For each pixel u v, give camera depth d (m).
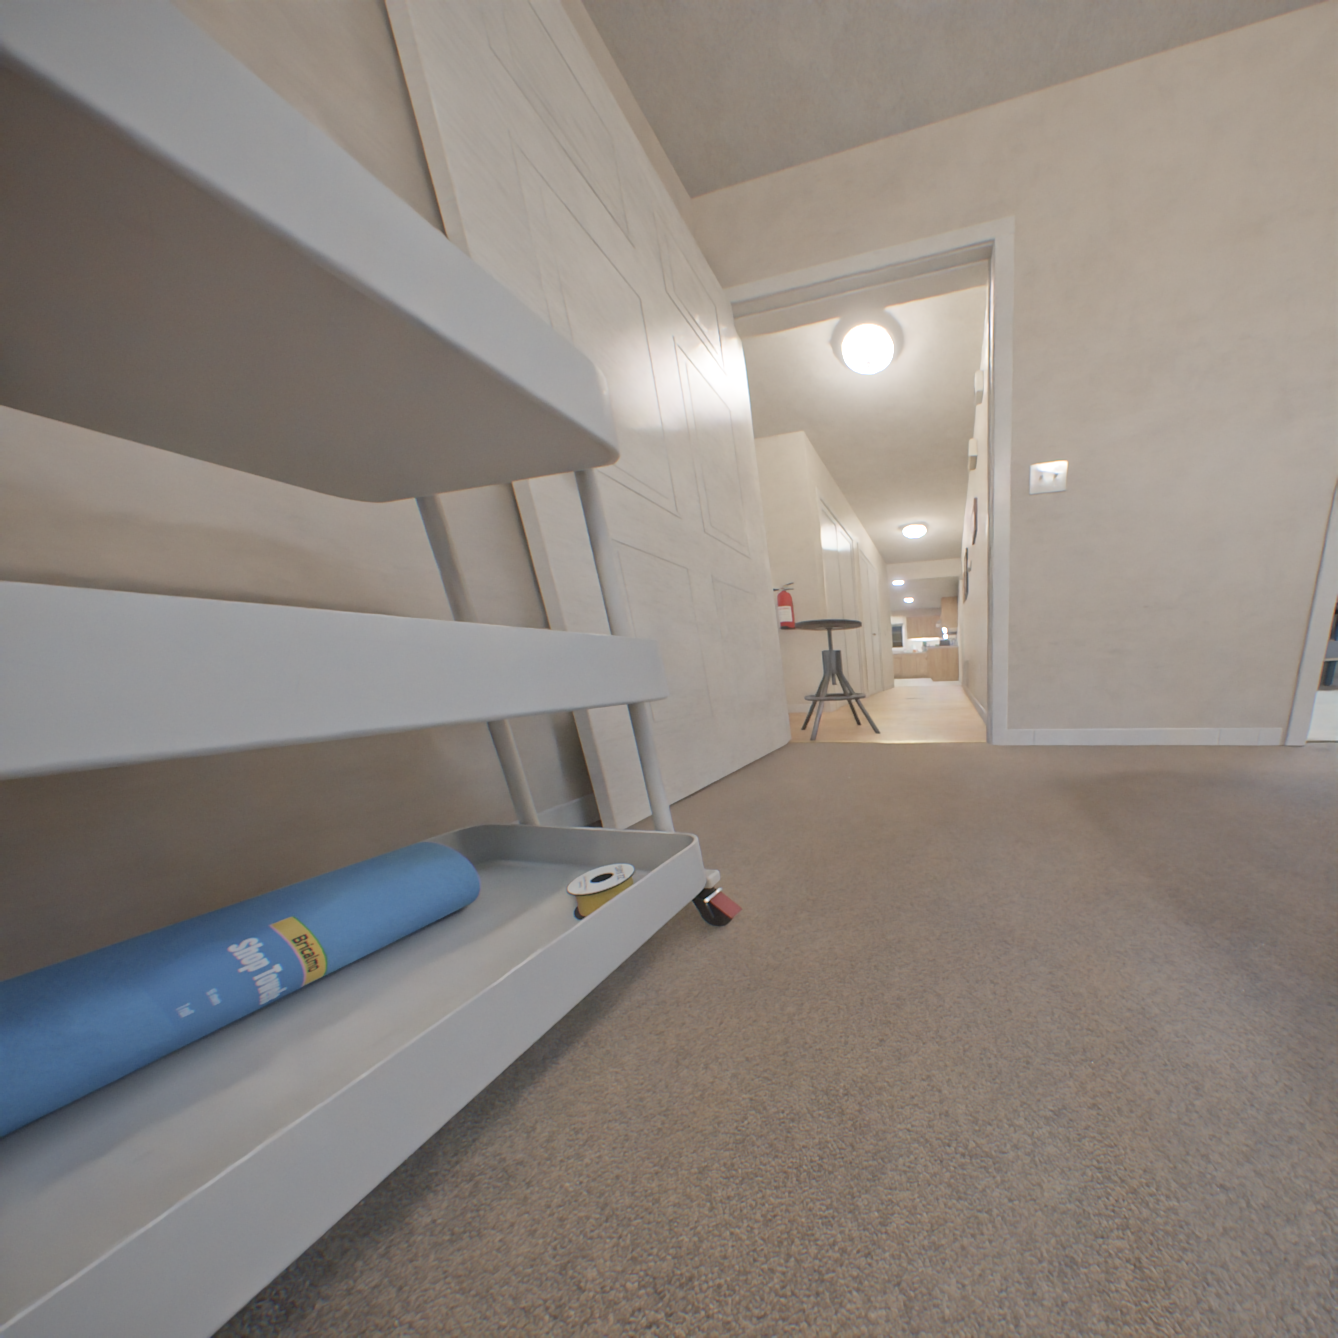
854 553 3.640
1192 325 1.073
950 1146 0.249
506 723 0.470
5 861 0.320
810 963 0.409
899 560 5.430
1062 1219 0.214
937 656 7.461
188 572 0.399
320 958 0.294
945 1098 0.276
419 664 0.201
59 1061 0.208
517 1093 0.291
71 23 0.123
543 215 0.643
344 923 0.307
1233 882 0.524
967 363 1.925
